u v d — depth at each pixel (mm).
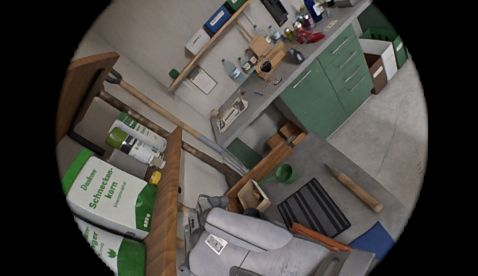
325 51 1128
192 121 1334
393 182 1060
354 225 467
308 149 752
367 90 1424
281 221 648
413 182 948
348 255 78
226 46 1463
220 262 98
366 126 1442
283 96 1218
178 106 1346
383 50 1431
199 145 1092
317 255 84
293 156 789
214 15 1155
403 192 973
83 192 243
